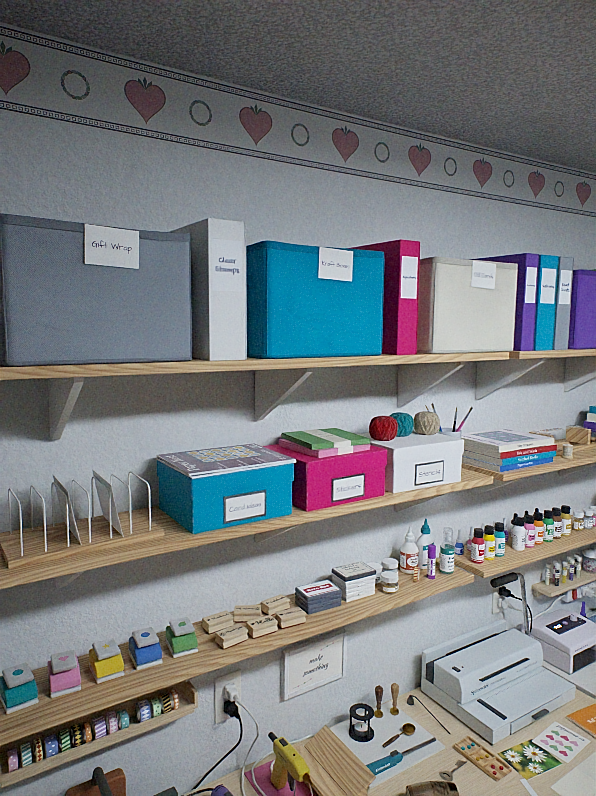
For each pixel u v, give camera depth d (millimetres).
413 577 1606
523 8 973
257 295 1121
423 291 1357
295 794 1376
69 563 977
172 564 1316
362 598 1481
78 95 1113
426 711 1672
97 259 925
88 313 930
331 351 1192
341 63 1174
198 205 1262
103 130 1143
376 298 1246
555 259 1563
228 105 1275
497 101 1370
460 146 1661
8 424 1106
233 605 1414
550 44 1096
